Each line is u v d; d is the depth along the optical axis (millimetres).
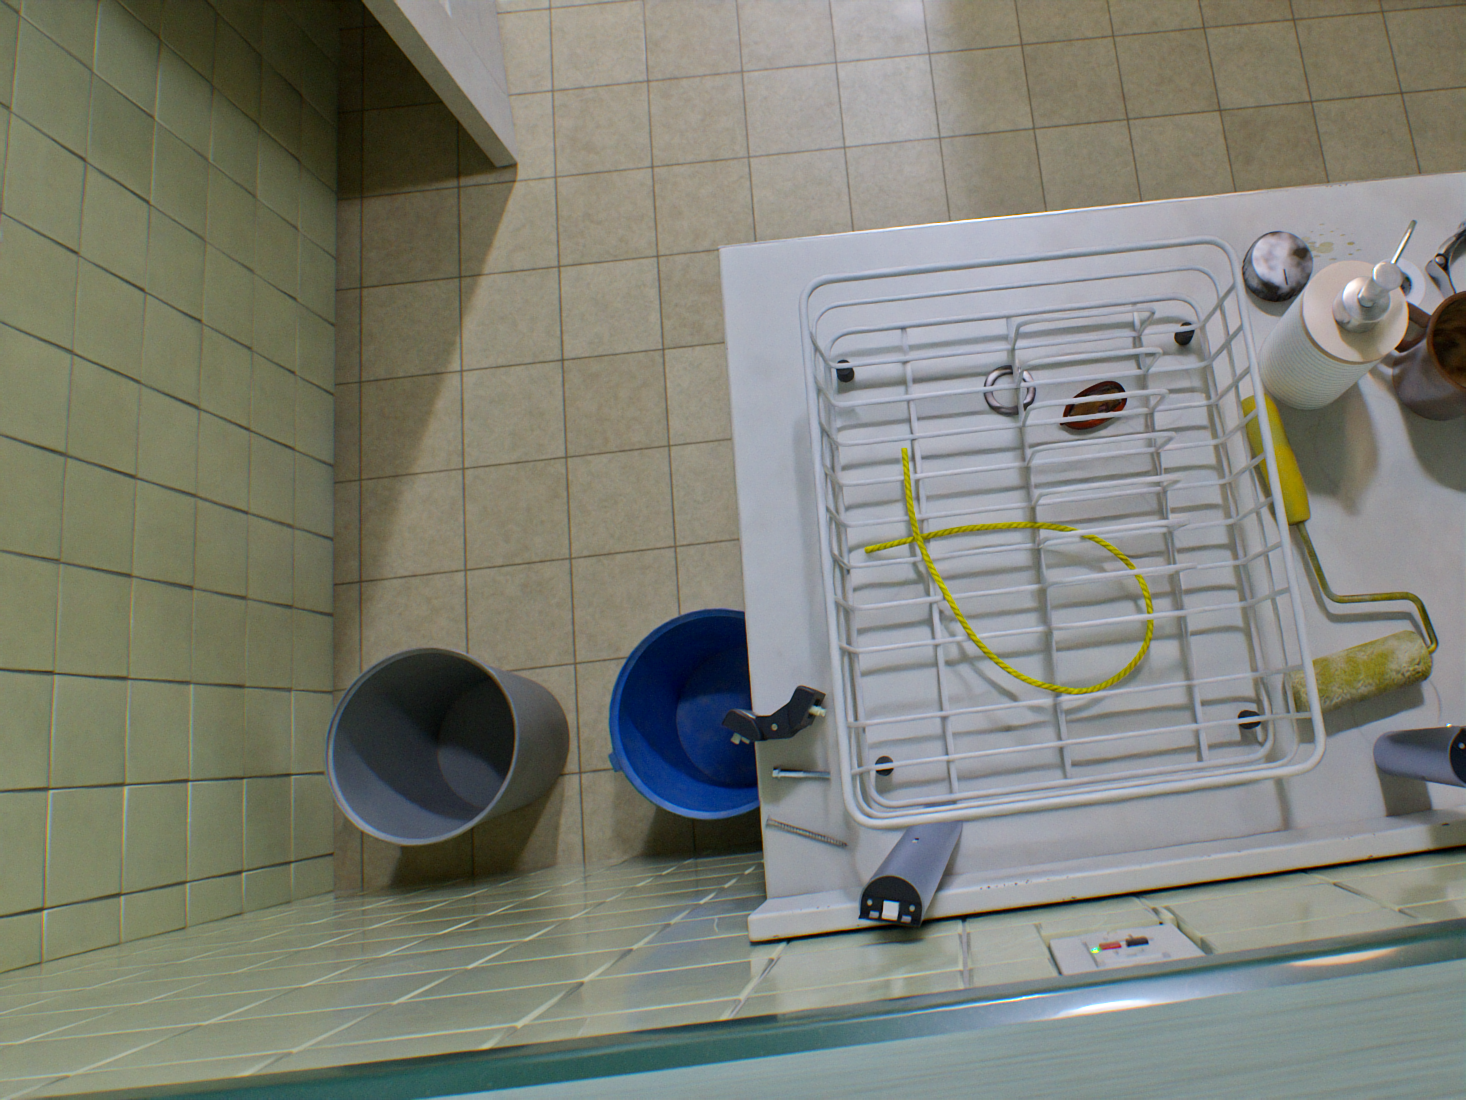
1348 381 846
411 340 1821
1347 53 1974
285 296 1683
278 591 1578
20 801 1091
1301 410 917
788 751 848
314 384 1742
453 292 1841
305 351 1723
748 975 647
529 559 1744
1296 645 873
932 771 846
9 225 1162
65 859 1138
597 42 1951
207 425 1461
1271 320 934
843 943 716
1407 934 527
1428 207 960
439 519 1755
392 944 959
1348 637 875
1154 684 864
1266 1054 416
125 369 1317
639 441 1790
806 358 794
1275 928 596
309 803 1590
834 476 838
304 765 1590
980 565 883
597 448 1786
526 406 1800
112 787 1217
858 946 699
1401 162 1927
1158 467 883
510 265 1854
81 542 1215
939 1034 503
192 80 1508
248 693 1482
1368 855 762
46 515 1170
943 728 854
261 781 1485
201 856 1347
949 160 1912
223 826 1396
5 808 1072
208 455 1456
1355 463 907
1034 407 816
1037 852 834
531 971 745
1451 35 1987
